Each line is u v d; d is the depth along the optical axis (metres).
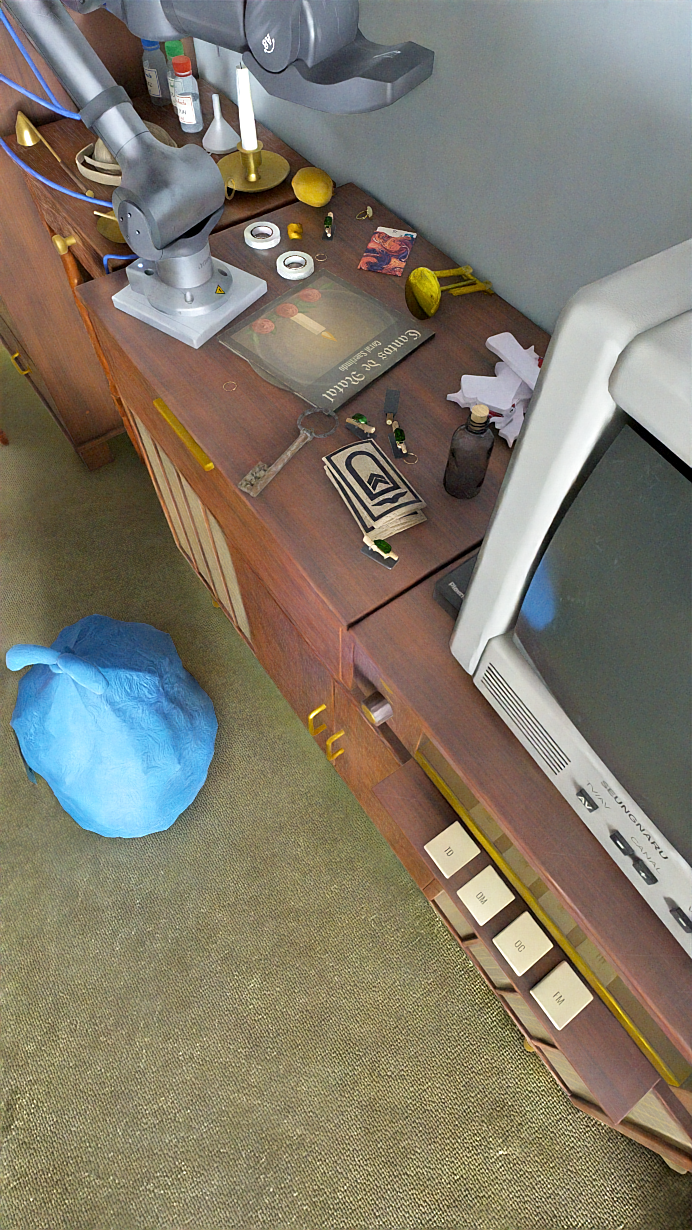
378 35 0.774
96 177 0.950
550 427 0.302
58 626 1.430
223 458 0.669
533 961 0.576
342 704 0.770
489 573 0.418
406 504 0.614
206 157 0.681
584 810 0.463
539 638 0.411
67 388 1.441
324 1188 0.969
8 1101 1.017
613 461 0.288
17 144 1.009
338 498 0.645
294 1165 0.981
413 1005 1.084
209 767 1.279
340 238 0.860
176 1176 0.974
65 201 0.933
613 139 0.607
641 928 0.457
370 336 0.756
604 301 0.256
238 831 1.220
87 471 1.649
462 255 0.845
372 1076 1.036
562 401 0.288
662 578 0.289
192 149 0.679
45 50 0.614
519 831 0.489
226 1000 1.086
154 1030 1.064
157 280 0.752
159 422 0.817
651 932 0.456
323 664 0.750
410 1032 1.066
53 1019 1.070
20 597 1.465
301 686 0.935
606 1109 0.532
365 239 0.859
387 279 0.818
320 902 1.161
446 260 0.838
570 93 0.618
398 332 0.760
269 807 1.242
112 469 1.653
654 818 0.391
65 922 1.141
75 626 1.093
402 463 0.668
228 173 0.964
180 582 1.488
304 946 1.126
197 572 1.244
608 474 0.293
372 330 0.761
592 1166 0.984
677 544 0.274
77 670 0.904
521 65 0.644
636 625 0.317
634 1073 0.544
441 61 0.720
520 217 0.739
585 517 0.318
